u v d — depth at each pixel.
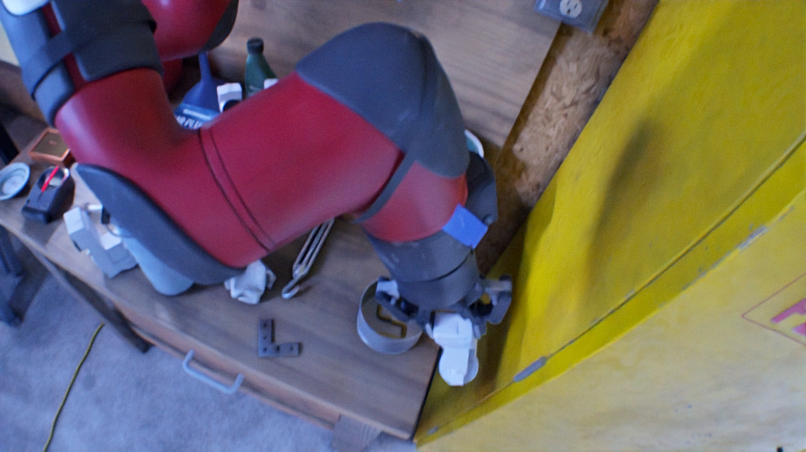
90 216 0.654
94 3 0.161
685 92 0.392
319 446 1.260
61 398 1.126
